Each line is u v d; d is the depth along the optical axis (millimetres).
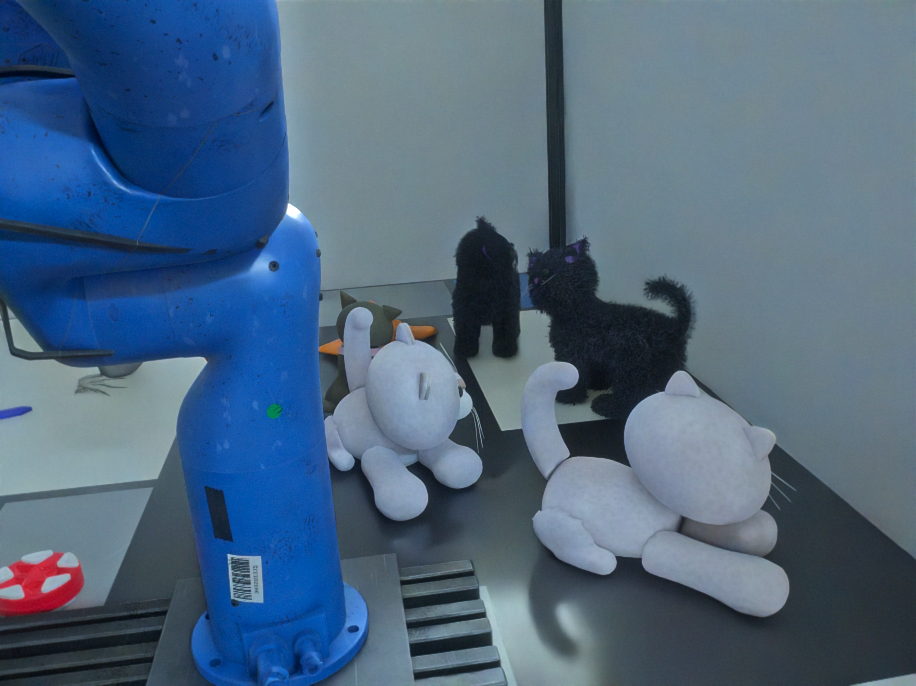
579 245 1052
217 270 465
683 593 690
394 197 1718
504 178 1741
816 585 689
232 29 298
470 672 555
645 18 1208
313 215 1704
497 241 1206
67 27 275
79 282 447
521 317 1485
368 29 1612
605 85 1416
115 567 773
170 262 404
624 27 1297
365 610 600
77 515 873
